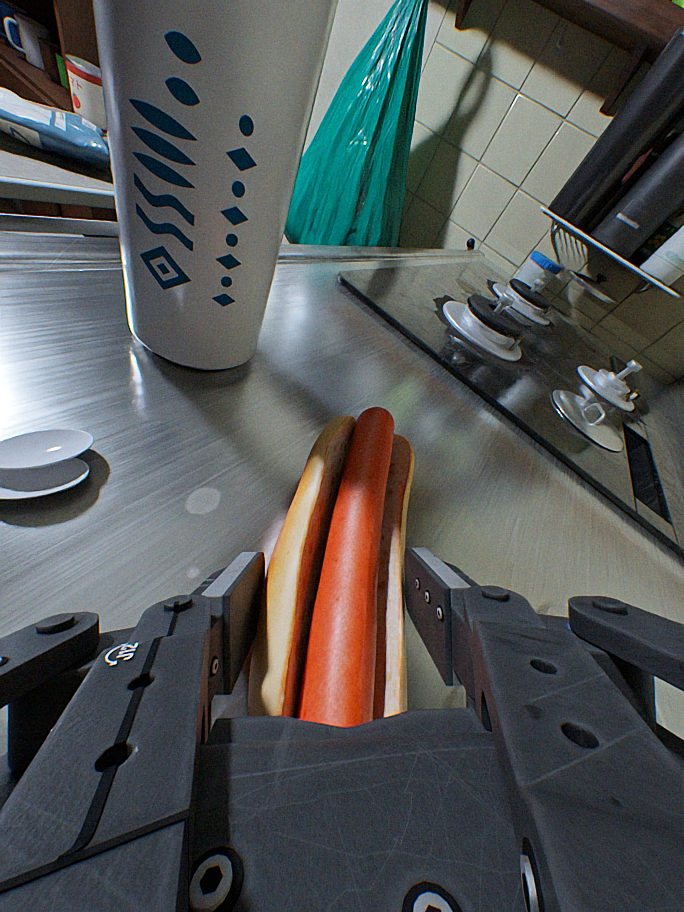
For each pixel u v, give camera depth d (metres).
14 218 0.865
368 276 0.351
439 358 0.298
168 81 0.087
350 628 0.083
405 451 0.141
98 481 0.115
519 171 0.733
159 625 0.055
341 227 0.788
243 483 0.139
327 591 0.093
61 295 0.162
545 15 0.618
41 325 0.146
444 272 0.512
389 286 0.360
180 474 0.130
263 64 0.088
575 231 0.592
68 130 0.620
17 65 0.956
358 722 0.070
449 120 0.763
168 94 0.089
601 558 0.214
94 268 0.184
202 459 0.138
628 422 0.414
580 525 0.229
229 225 0.115
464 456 0.222
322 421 0.184
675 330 0.706
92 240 0.192
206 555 0.115
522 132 0.703
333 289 0.307
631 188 0.556
